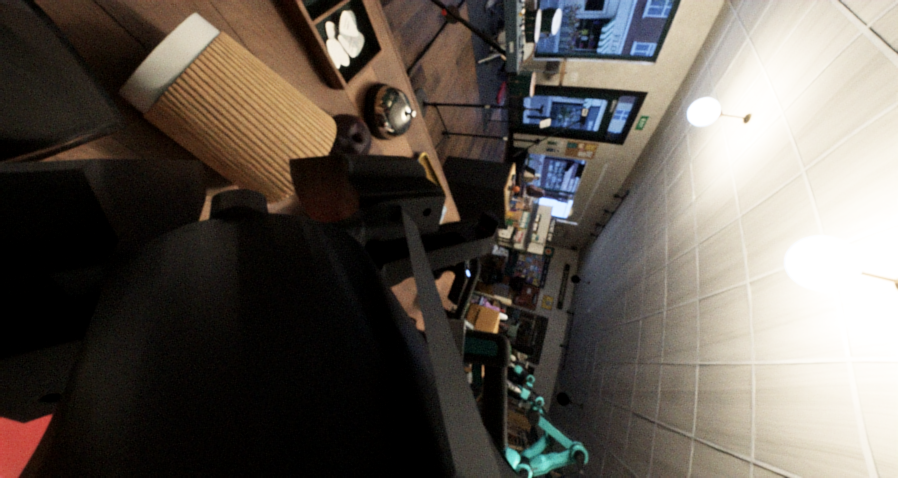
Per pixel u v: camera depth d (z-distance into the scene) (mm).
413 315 675
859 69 1039
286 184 183
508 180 2477
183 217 77
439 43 2096
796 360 1162
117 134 136
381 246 81
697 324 2135
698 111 2044
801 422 1035
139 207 54
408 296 619
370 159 74
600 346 4639
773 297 1426
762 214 1659
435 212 84
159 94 117
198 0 153
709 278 2130
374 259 82
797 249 909
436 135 2462
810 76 1341
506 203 2647
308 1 226
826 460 876
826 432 911
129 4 121
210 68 126
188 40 115
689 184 2825
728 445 1431
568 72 4053
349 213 77
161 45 107
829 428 905
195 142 143
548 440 1664
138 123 145
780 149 1566
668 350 2484
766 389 1299
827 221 1151
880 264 866
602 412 3678
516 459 1393
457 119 2837
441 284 834
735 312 1728
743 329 1611
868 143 975
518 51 1479
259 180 174
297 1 202
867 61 1006
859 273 755
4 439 104
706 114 2009
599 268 6175
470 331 356
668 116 3813
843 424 859
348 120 275
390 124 352
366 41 308
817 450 922
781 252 1435
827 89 1216
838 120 1139
